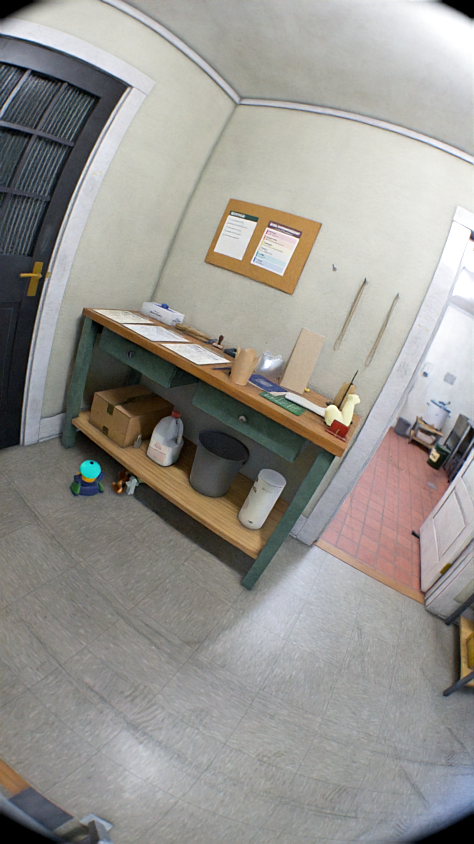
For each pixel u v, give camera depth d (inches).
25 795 8.23
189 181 70.01
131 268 72.45
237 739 30.40
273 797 20.99
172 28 29.05
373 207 57.03
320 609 59.68
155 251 75.83
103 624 41.36
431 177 49.30
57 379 70.18
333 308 65.82
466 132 35.31
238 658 44.34
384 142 51.20
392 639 55.67
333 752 29.67
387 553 85.34
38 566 44.85
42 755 17.56
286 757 28.40
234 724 32.79
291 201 64.13
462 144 40.36
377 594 68.31
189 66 42.90
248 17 23.74
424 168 49.31
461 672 43.29
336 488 72.10
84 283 63.14
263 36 29.87
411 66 24.56
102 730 25.54
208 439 70.94
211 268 75.73
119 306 76.07
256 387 56.02
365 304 62.77
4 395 58.79
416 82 28.69
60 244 51.89
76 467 71.03
